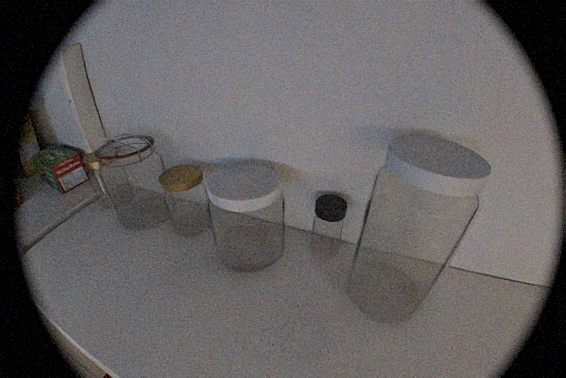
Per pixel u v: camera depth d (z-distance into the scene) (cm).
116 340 25.1
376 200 34.1
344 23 23.9
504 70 20.7
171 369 23.3
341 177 34.0
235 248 37.9
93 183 52.6
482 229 30.7
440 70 23.2
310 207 38.9
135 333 26.1
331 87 28.0
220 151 38.9
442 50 22.1
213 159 40.3
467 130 25.2
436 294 31.5
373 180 32.6
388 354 25.2
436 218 32.3
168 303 29.7
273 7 25.2
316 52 26.4
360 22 23.4
